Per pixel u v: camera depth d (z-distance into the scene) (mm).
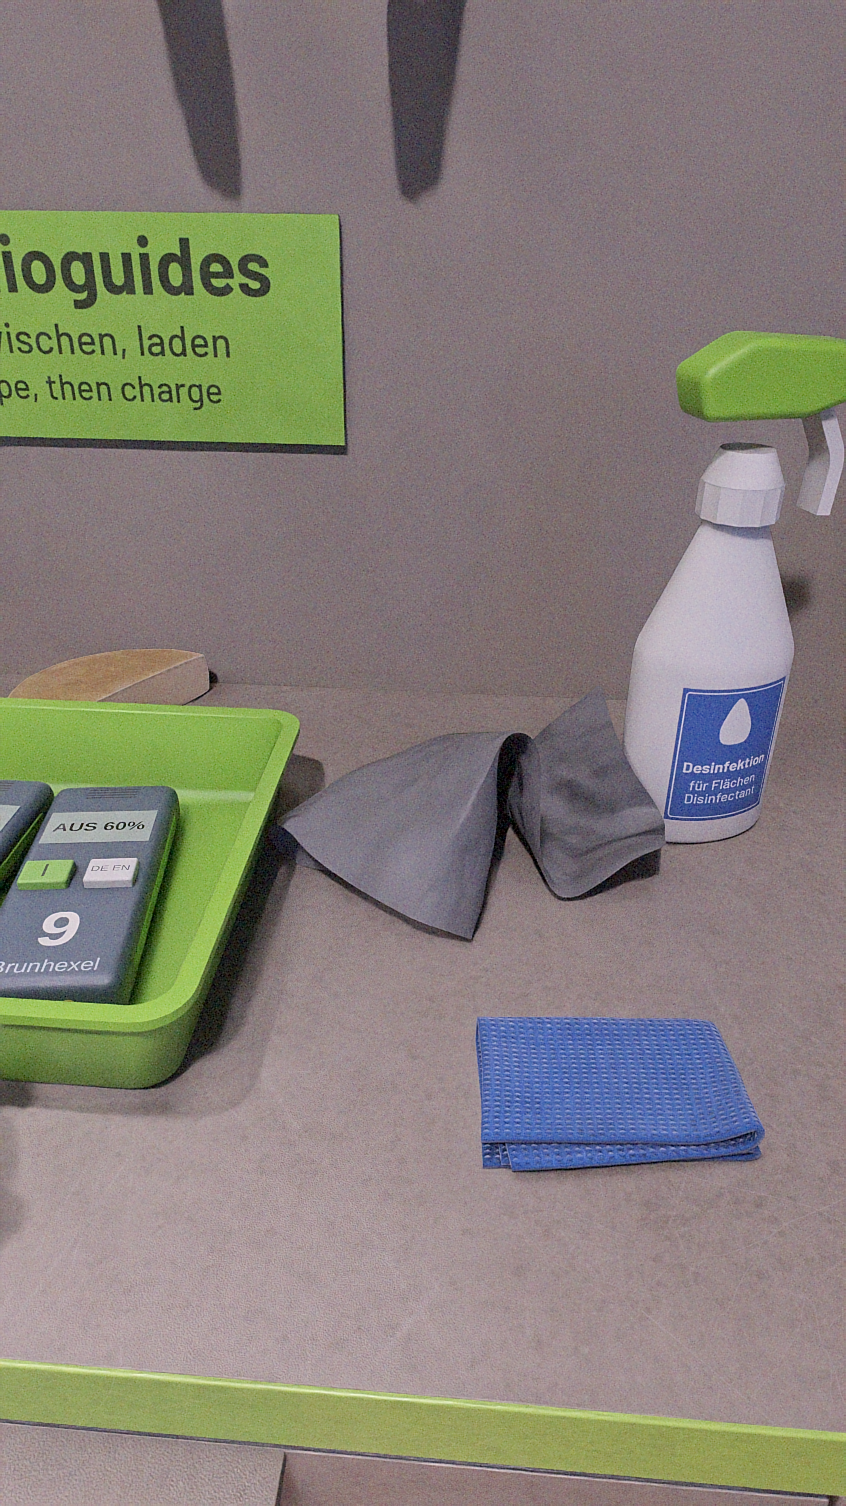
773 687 471
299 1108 357
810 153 500
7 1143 342
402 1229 315
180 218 531
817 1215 321
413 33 489
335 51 495
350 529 614
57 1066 352
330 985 413
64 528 628
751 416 415
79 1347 282
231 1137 345
